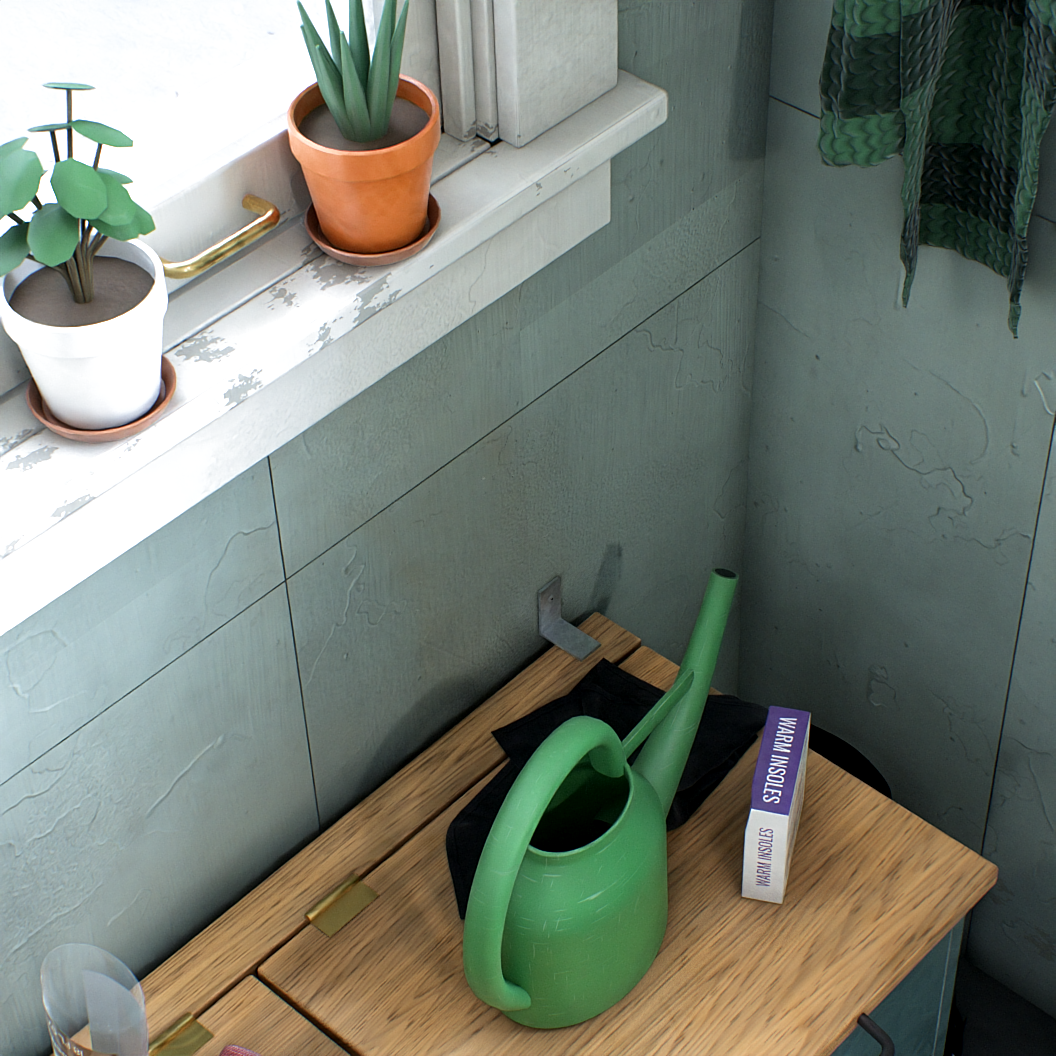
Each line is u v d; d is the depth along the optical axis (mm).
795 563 2058
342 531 1616
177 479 1429
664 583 2015
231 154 1419
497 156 1525
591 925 1550
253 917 1694
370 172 1384
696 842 1731
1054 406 1735
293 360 1405
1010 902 2108
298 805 1739
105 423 1325
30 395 1344
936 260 1738
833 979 1640
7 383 1359
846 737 2147
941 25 1508
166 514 1437
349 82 1363
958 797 2077
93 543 1399
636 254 1733
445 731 1851
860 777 1941
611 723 1810
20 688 1438
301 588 1611
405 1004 1636
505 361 1669
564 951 1556
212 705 1597
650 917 1610
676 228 1758
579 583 1902
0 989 1570
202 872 1685
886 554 1963
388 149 1378
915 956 1657
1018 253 1600
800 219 1817
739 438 1993
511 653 1872
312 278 1437
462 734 1815
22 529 1297
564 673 1858
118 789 1562
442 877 1715
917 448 1865
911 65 1508
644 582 1986
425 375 1603
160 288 1290
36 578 1375
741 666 2204
